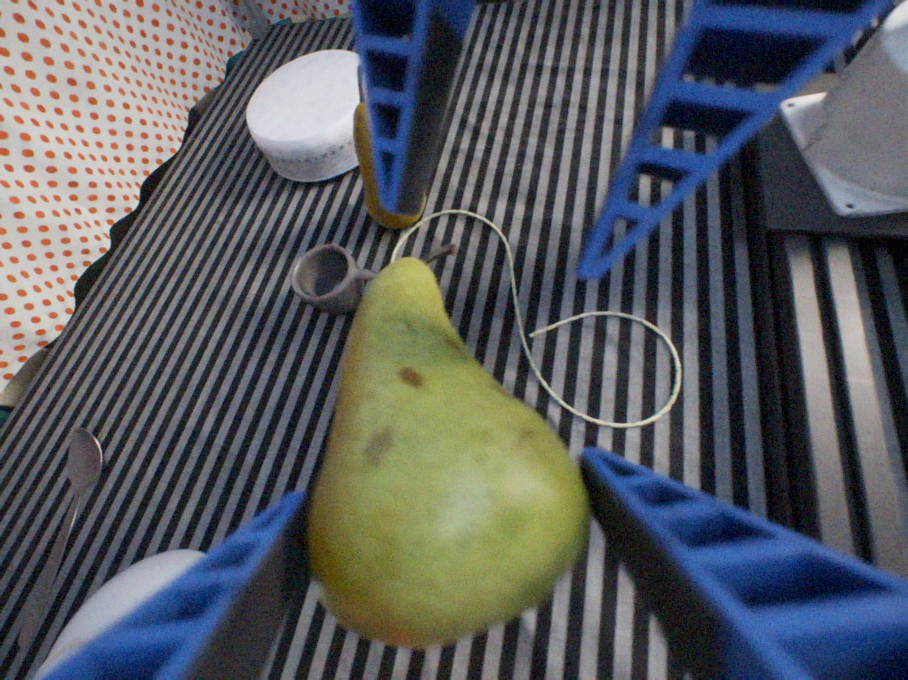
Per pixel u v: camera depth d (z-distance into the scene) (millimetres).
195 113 695
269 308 393
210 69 575
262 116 424
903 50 221
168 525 320
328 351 358
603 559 251
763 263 295
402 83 103
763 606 52
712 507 61
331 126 393
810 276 258
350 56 437
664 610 56
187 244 459
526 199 384
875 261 292
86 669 52
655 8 462
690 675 51
